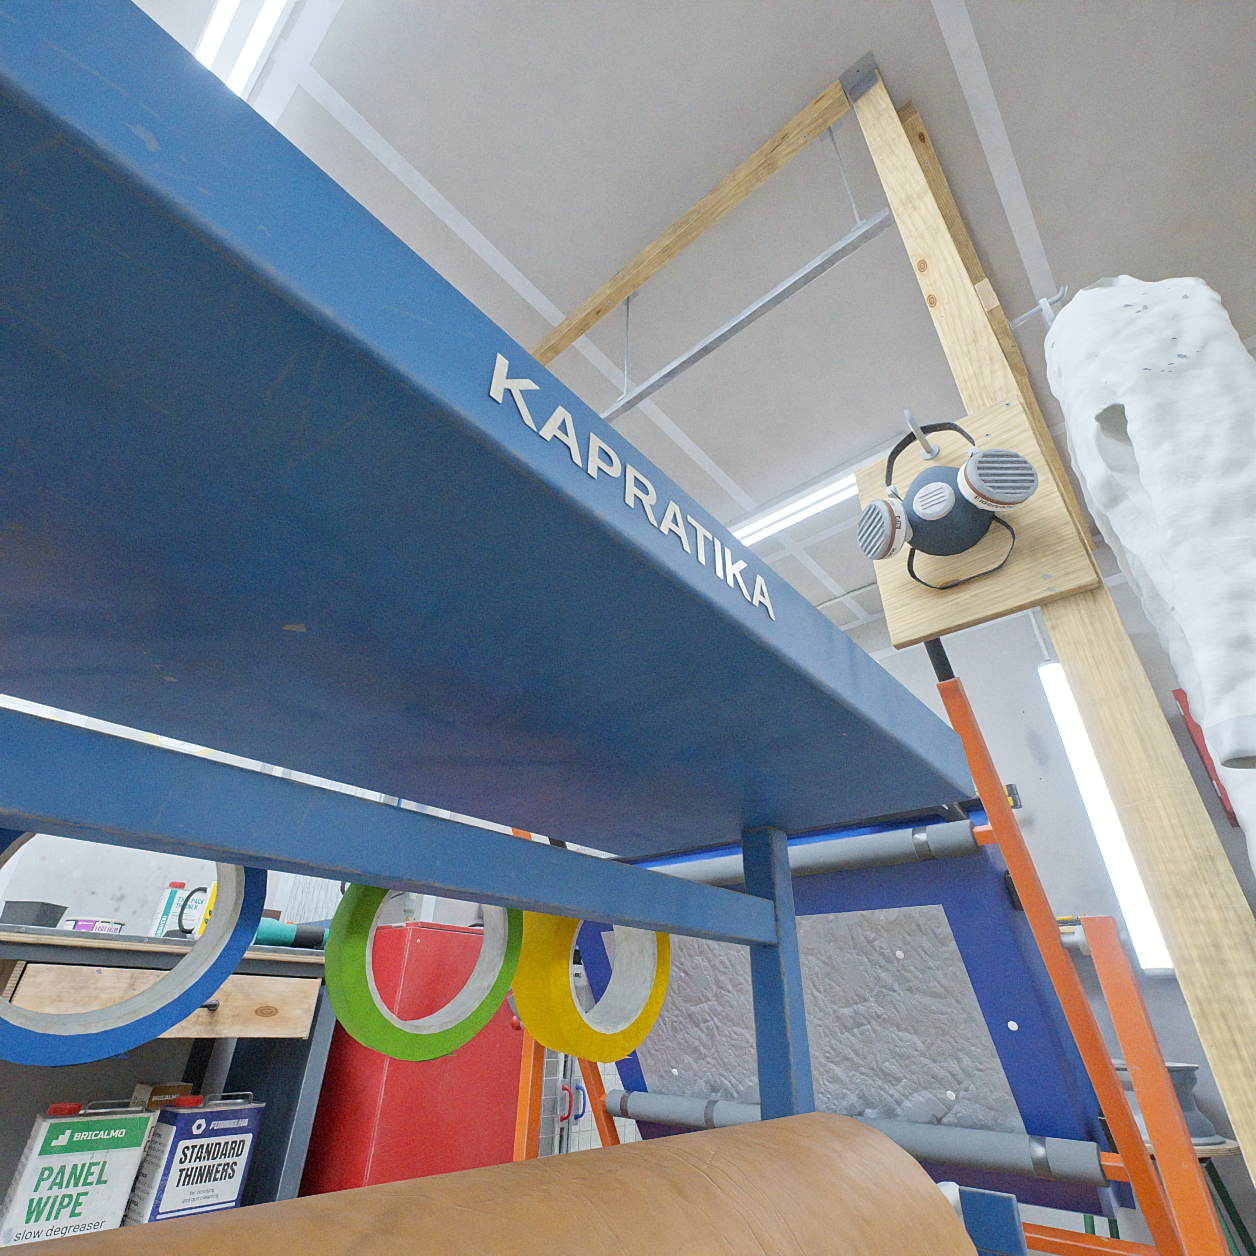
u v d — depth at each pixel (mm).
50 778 194
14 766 189
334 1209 141
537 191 1751
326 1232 133
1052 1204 1027
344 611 246
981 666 3036
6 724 190
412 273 169
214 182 131
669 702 311
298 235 143
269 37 1449
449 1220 147
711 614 242
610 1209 170
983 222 1796
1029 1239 1015
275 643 268
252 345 148
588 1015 421
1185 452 594
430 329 167
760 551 3077
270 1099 1496
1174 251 1853
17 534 209
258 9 1409
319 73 1539
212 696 315
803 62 1504
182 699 319
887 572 923
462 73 1534
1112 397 674
